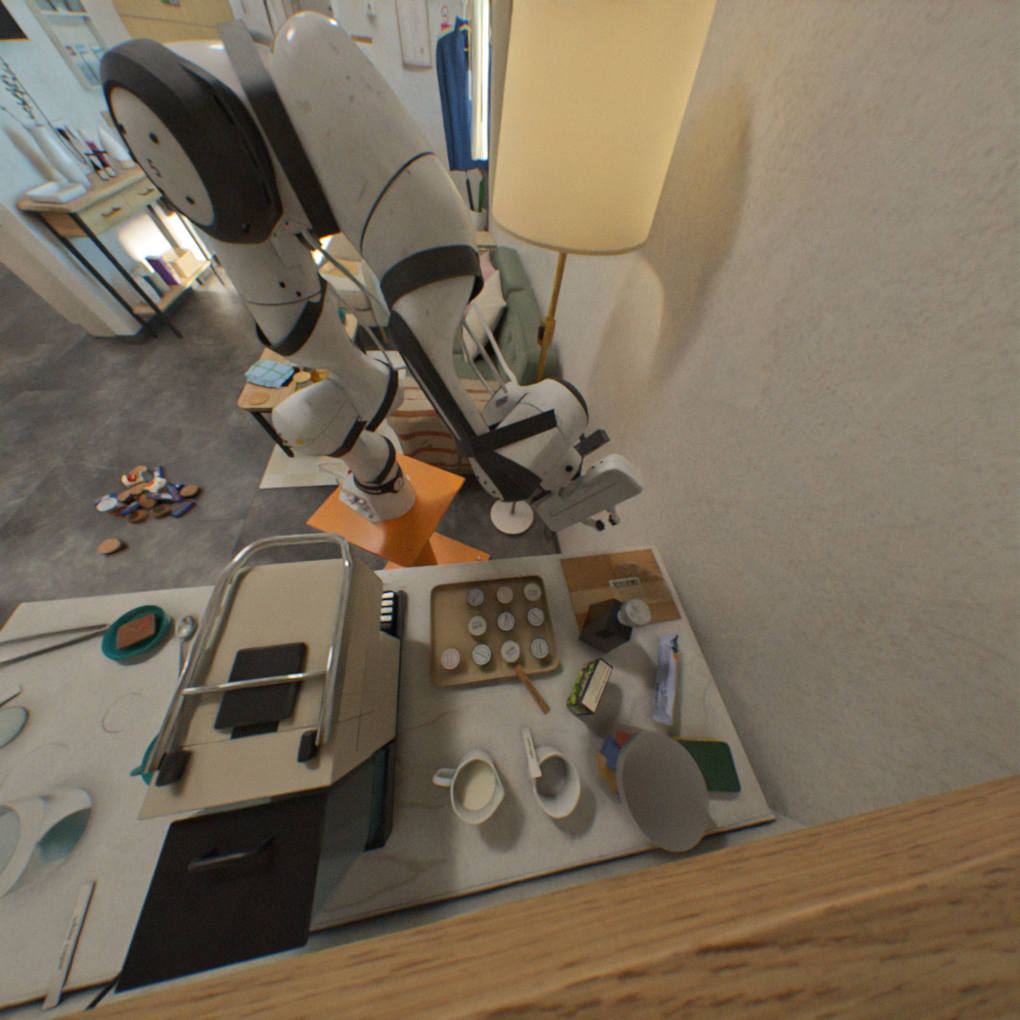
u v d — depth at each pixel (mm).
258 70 201
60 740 442
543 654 528
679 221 609
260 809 263
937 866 97
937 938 87
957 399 284
